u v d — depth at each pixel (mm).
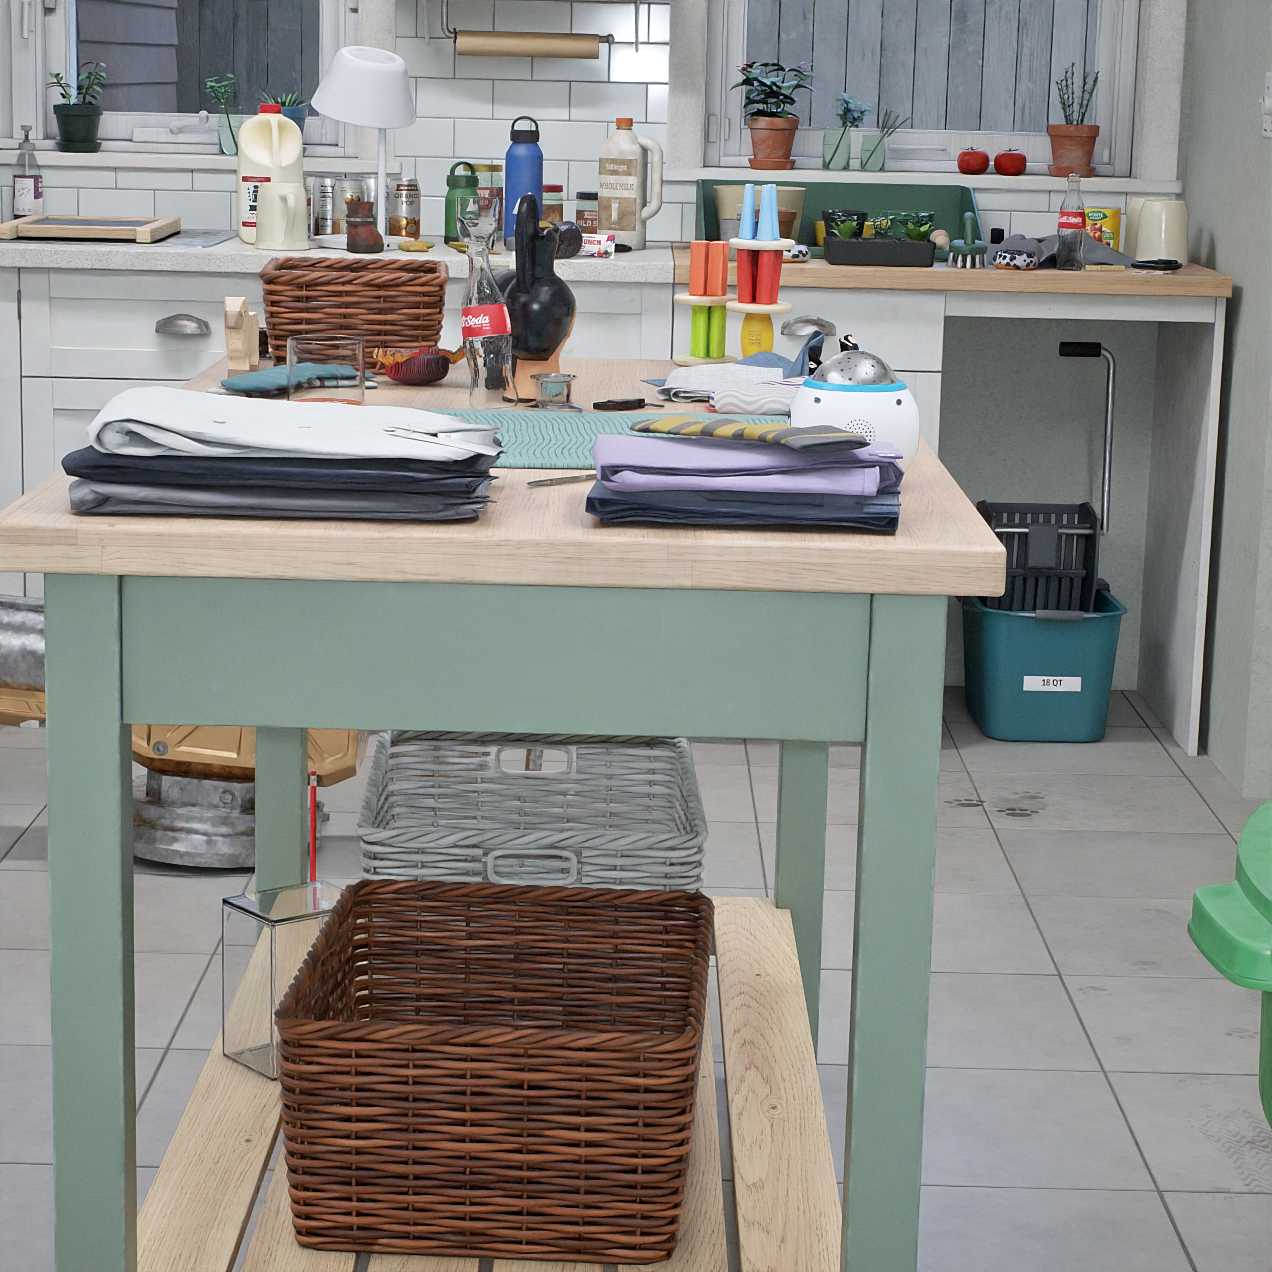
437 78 5797
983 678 5565
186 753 4559
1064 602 5731
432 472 2305
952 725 5683
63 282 5284
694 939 2935
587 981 2953
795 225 5666
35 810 4877
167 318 5294
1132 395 5927
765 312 3420
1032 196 5840
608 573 2247
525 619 2305
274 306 3325
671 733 2323
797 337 5299
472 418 2937
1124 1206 3283
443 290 3345
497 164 5721
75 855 2334
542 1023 2961
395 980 2963
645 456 2315
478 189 5689
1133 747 5535
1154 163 5818
